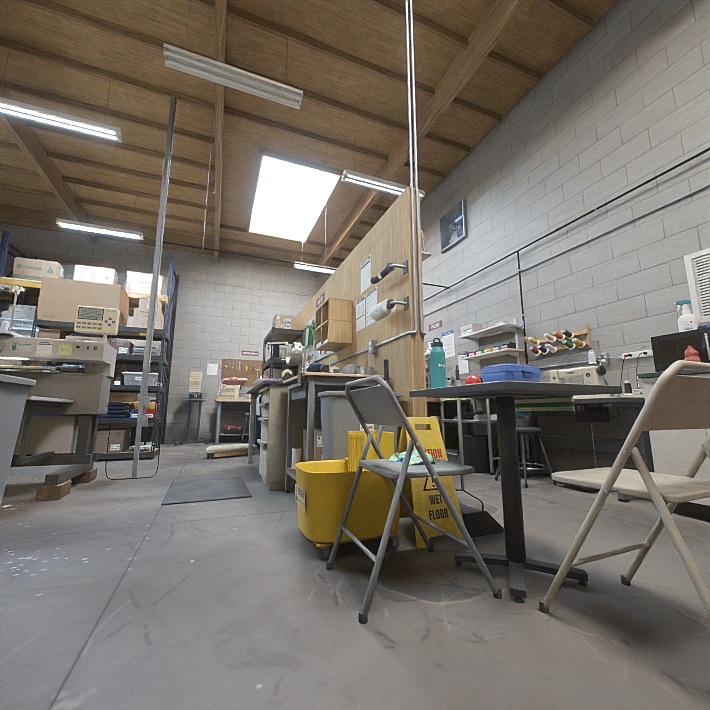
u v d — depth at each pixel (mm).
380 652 941
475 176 5079
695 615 1112
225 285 8301
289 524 2016
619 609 1146
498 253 4555
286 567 1457
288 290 8885
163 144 5108
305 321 5108
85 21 3420
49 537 1806
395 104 4445
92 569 1438
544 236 3843
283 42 3700
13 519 2110
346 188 6111
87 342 3166
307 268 7594
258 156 5348
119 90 4252
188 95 4313
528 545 1698
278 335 5369
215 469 3963
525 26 3547
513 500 1413
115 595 1234
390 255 2630
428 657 921
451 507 1207
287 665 892
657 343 2453
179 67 3175
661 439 2270
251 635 1012
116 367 5113
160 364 5556
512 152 4440
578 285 3505
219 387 7629
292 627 1050
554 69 3933
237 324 8281
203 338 7950
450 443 5224
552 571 1336
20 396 1292
